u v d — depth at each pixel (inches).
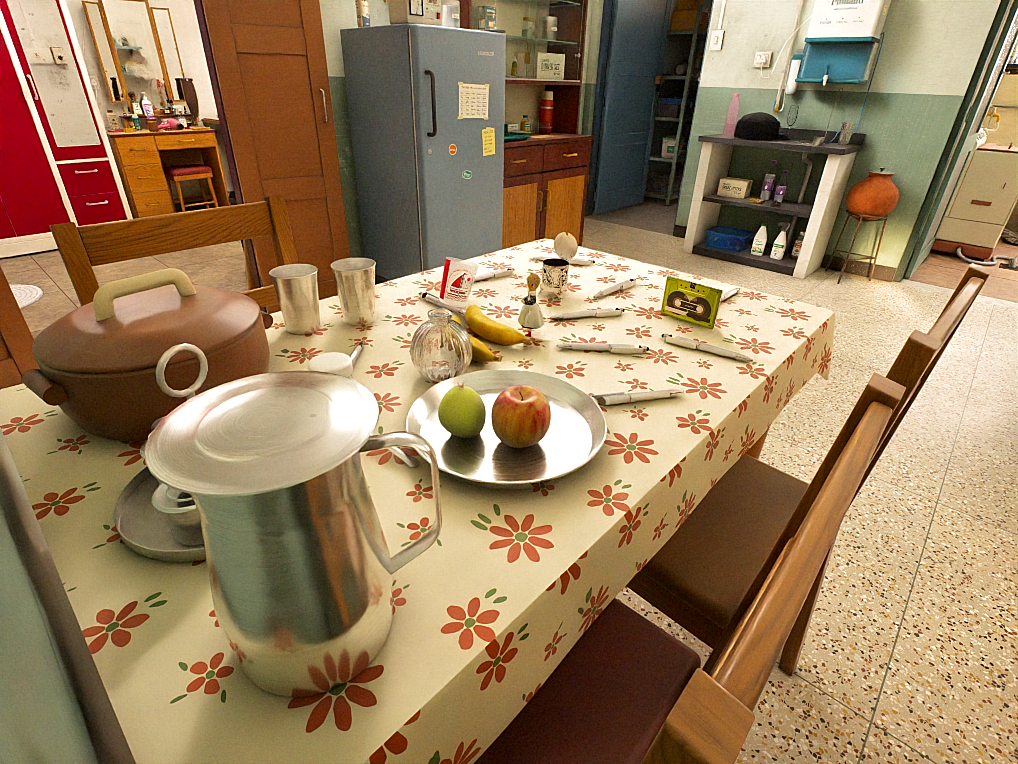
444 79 90.17
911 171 131.65
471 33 90.85
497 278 45.85
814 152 134.00
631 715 25.28
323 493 12.04
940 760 40.21
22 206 142.47
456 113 94.49
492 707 16.76
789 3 136.50
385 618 15.43
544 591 17.78
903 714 43.23
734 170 160.15
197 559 18.39
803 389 90.29
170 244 37.05
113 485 21.81
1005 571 56.51
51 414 26.23
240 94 86.78
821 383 92.27
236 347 25.09
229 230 39.57
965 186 158.02
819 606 52.31
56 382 22.64
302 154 96.30
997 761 40.17
